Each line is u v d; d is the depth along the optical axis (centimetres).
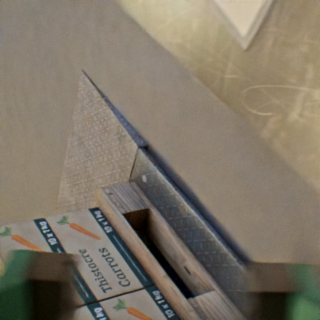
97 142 254.5
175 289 194.2
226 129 192.8
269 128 43.6
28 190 327.3
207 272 202.9
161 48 213.7
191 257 206.8
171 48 51.3
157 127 222.6
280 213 178.9
